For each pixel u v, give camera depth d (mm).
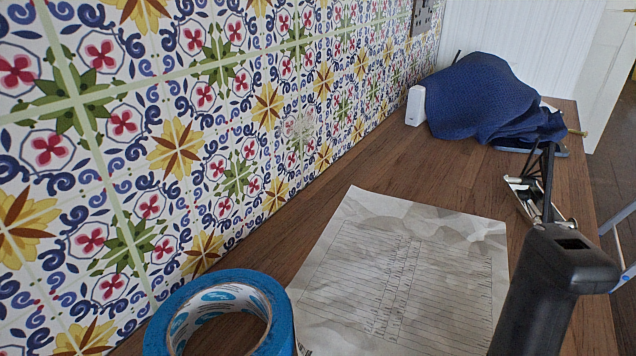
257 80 364
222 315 326
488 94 670
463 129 650
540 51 896
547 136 644
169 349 256
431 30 904
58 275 239
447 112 711
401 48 735
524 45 907
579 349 303
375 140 667
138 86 253
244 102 356
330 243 413
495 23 917
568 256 151
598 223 1931
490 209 480
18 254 214
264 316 315
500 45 934
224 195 366
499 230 440
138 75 251
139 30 243
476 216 465
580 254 152
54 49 203
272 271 374
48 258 230
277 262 385
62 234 234
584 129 2608
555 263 153
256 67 358
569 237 164
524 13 877
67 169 226
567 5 829
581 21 830
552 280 154
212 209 356
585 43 845
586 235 436
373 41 599
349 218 455
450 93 715
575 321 328
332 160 579
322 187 520
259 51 356
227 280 313
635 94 4055
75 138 225
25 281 222
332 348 299
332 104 526
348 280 364
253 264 382
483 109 664
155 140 277
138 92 254
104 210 255
